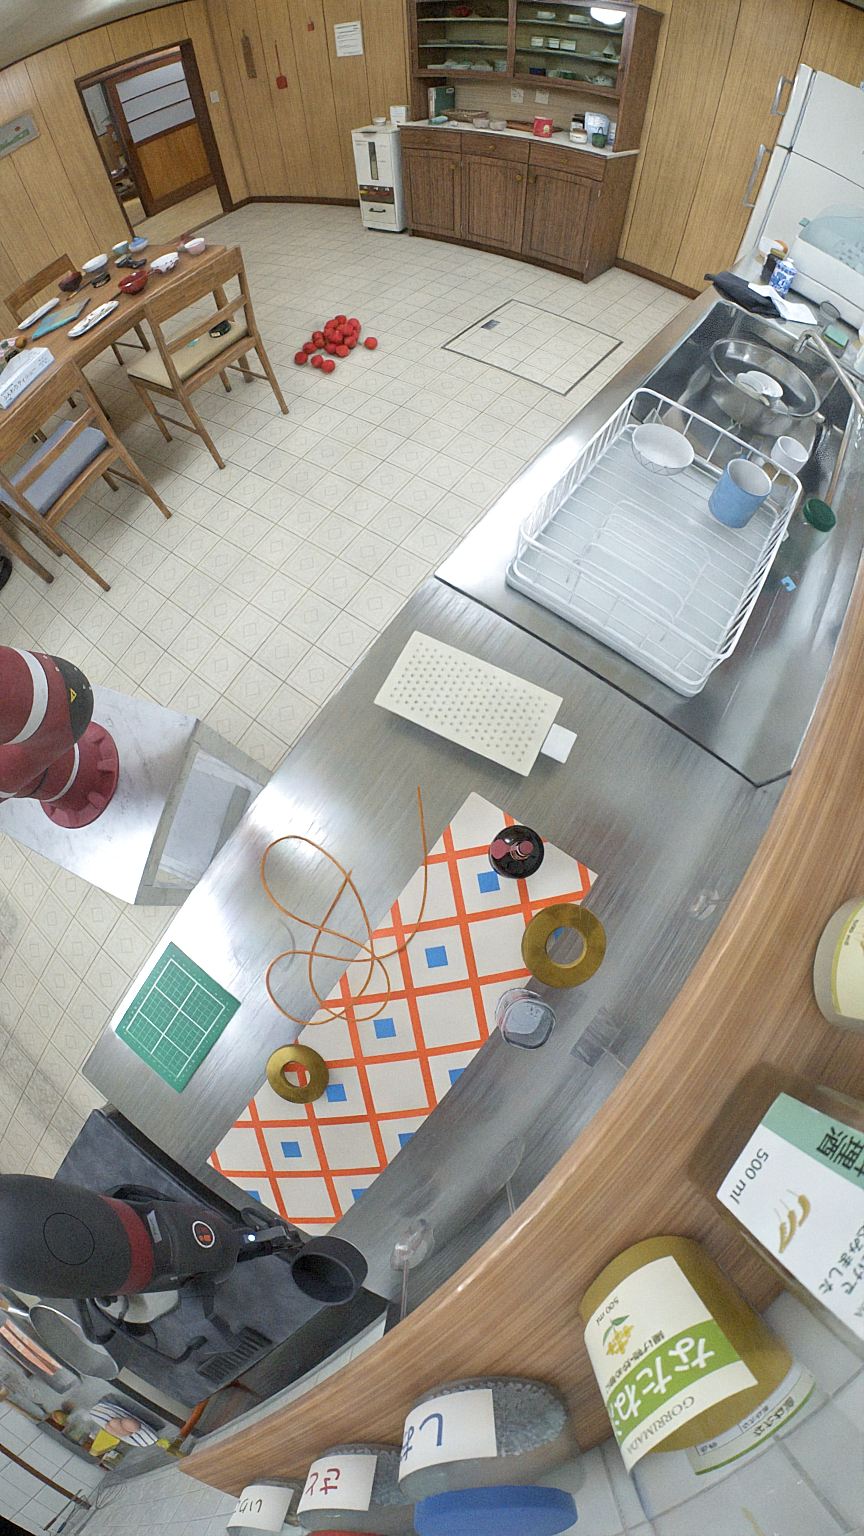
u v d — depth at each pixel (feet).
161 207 9.791
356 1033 2.081
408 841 2.288
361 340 6.897
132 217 10.127
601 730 2.402
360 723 2.417
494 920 2.199
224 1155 1.915
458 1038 2.076
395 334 6.923
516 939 2.179
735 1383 0.228
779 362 3.603
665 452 2.643
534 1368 0.508
